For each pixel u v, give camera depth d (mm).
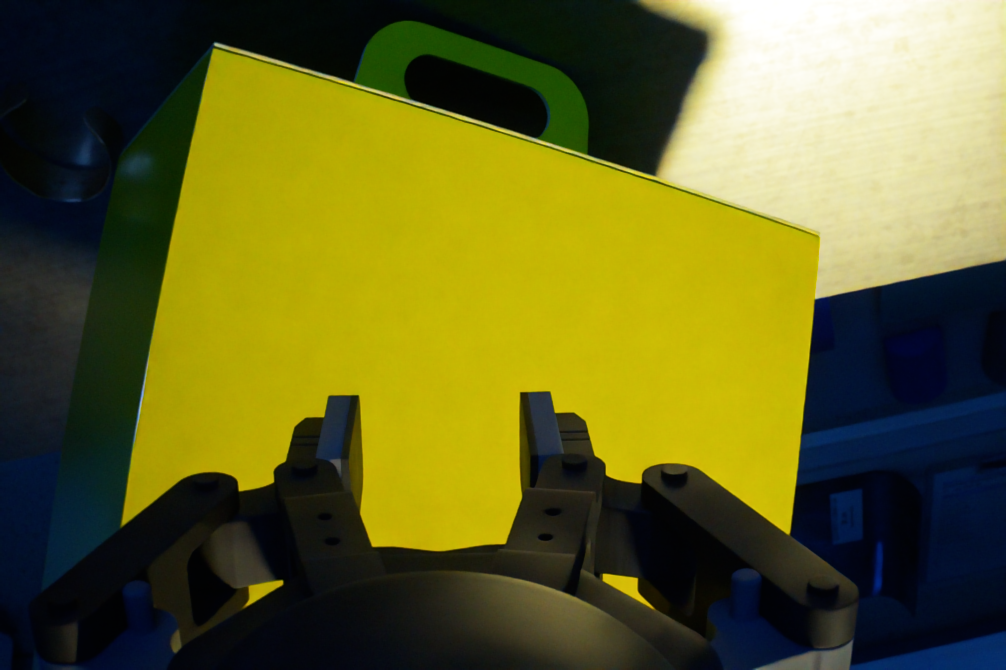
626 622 195
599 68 526
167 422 365
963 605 3016
